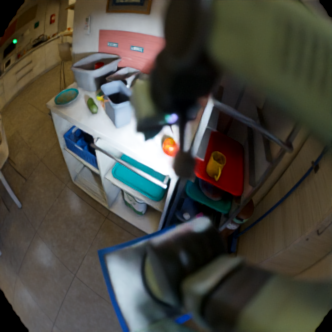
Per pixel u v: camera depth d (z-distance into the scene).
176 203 0.940
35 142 1.617
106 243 1.223
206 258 0.211
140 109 0.183
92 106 0.760
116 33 0.942
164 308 0.297
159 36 0.887
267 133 0.433
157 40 0.903
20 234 0.902
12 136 1.525
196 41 0.087
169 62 0.130
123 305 0.280
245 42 0.061
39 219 1.107
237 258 0.179
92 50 1.093
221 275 0.158
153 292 0.273
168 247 0.216
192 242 0.224
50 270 0.880
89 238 1.201
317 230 0.520
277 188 1.115
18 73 1.892
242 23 0.058
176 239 0.230
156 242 0.229
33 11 1.282
